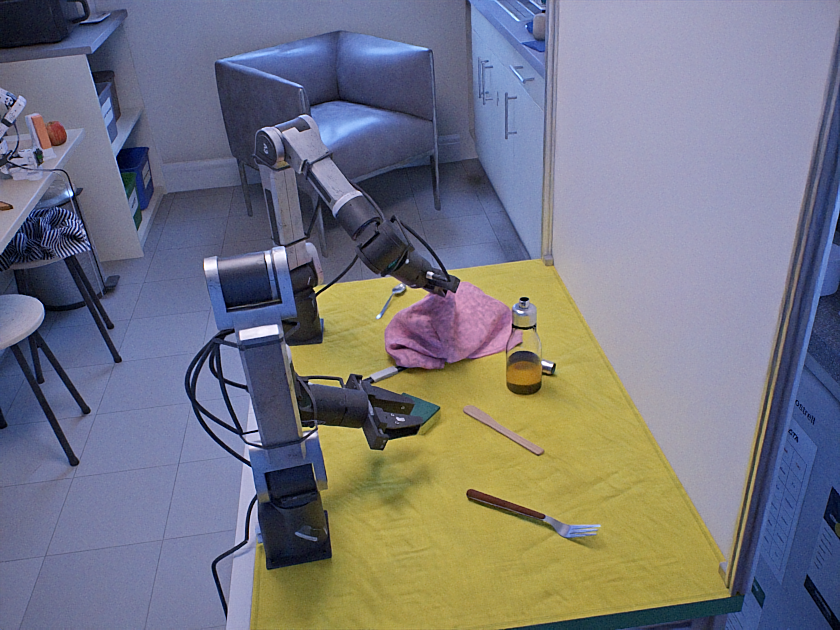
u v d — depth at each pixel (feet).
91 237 10.580
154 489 7.508
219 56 12.818
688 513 3.660
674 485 3.815
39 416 8.623
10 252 8.555
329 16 12.683
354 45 12.015
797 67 2.446
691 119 3.228
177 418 8.406
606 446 4.079
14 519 7.313
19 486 7.691
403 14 12.791
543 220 5.622
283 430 3.227
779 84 2.557
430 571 3.484
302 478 3.394
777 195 2.652
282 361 3.002
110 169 11.030
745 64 2.753
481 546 3.581
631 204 4.023
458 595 3.367
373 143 11.131
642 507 3.711
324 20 12.706
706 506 3.560
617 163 4.157
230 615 3.384
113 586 6.564
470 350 4.776
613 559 3.468
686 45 3.192
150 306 10.495
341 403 3.719
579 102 4.686
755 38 2.667
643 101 3.709
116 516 7.246
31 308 7.550
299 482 3.396
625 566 3.433
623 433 4.154
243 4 12.451
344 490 3.948
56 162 7.980
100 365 9.383
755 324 2.907
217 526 7.040
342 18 12.720
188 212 13.065
